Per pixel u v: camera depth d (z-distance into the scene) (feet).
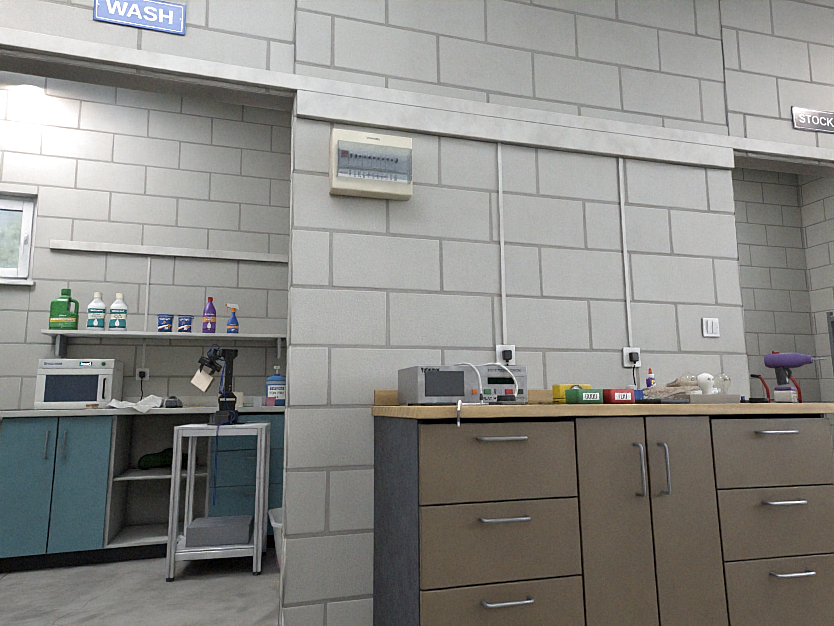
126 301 14.430
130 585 10.418
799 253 20.822
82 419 12.011
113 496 12.269
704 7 10.072
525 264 8.431
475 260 8.216
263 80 7.604
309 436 7.239
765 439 6.744
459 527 5.592
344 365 7.482
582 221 8.805
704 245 9.384
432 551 5.487
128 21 7.309
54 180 14.368
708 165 9.529
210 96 7.763
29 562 11.633
